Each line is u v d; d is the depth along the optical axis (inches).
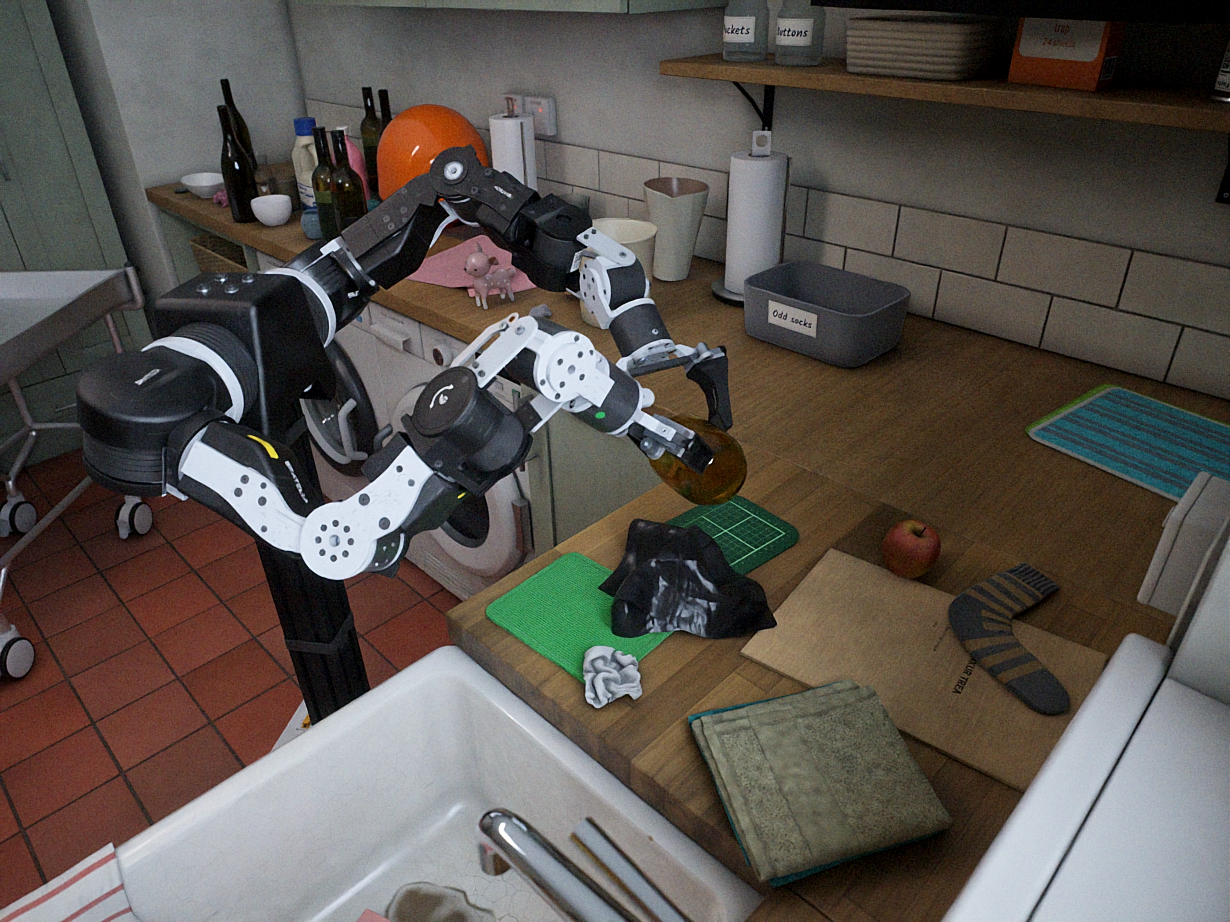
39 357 79.17
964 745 28.56
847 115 60.67
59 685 79.71
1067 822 16.36
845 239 64.29
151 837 28.16
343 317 36.98
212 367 28.92
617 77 74.66
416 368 75.47
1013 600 34.42
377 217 36.77
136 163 104.16
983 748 28.43
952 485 42.76
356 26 100.44
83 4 95.85
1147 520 39.77
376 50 99.40
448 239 82.22
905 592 35.47
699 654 32.87
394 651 82.94
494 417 25.25
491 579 81.13
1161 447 45.18
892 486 42.81
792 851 24.10
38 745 73.49
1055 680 30.55
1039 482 42.82
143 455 26.75
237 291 31.17
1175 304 49.96
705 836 26.94
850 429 47.98
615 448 57.37
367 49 100.65
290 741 31.69
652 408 51.45
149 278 118.69
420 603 89.08
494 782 36.40
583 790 30.14
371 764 33.92
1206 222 47.54
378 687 33.95
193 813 28.96
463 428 24.64
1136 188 49.41
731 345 58.56
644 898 13.36
